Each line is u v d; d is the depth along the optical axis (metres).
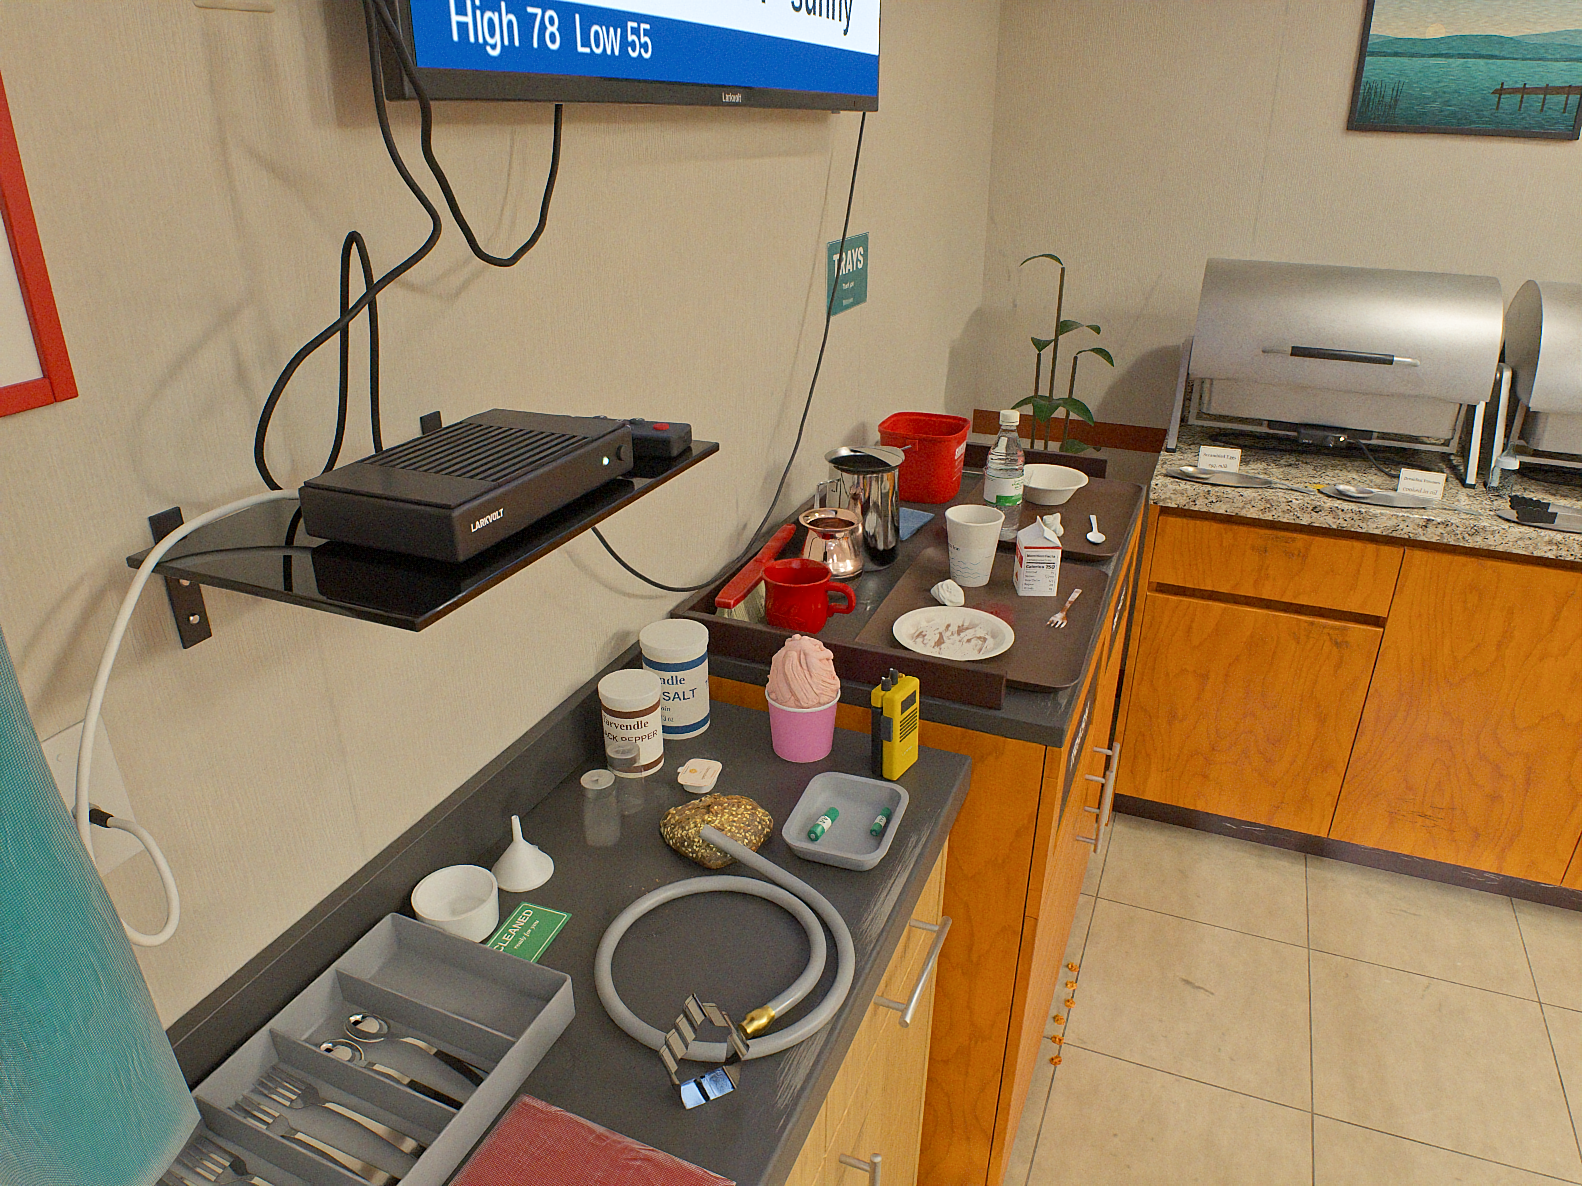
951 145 2.364
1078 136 2.622
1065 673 1.352
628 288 1.213
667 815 1.119
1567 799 2.123
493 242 0.980
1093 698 1.677
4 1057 0.497
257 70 0.712
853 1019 0.912
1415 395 2.131
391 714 0.959
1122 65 2.517
